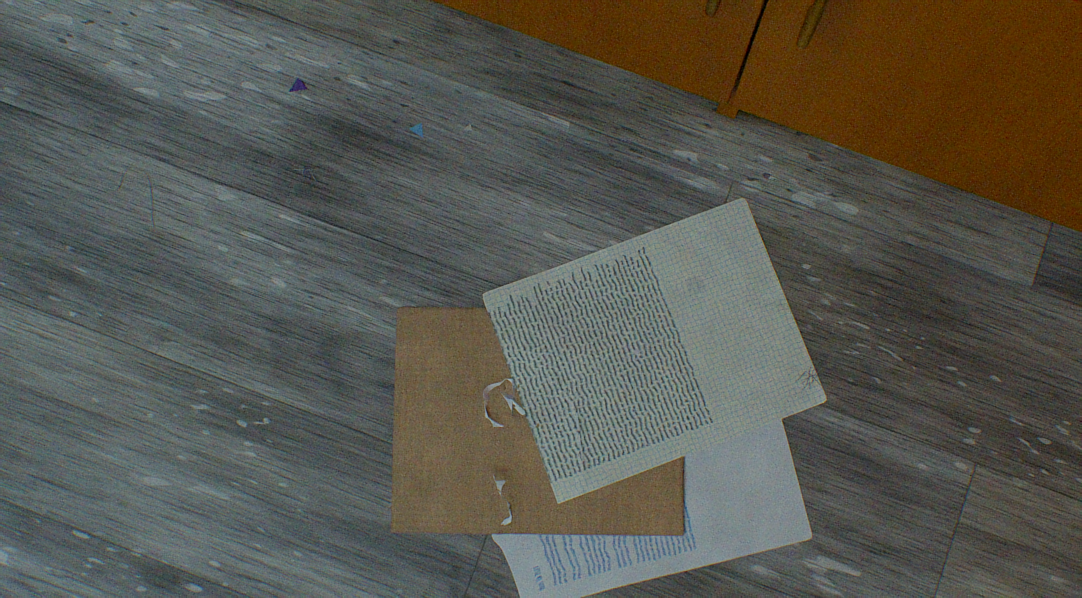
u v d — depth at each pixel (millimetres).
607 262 1418
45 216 1431
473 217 1428
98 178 1438
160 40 1464
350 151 1441
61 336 1408
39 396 1397
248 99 1452
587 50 1353
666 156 1438
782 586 1359
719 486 1376
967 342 1401
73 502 1378
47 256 1423
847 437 1385
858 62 1156
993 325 1404
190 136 1445
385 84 1454
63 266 1421
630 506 1370
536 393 1389
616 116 1446
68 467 1384
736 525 1369
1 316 1412
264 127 1446
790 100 1286
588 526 1366
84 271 1420
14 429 1391
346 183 1435
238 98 1452
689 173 1435
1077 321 1404
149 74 1458
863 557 1364
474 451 1381
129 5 1472
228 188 1435
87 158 1442
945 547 1365
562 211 1428
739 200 1428
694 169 1435
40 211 1432
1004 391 1392
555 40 1359
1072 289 1410
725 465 1380
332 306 1412
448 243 1423
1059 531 1367
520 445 1381
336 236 1425
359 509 1375
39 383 1400
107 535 1372
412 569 1364
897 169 1434
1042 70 1051
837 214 1426
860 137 1310
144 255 1423
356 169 1438
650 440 1381
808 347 1401
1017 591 1357
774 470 1378
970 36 1042
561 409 1386
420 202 1431
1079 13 954
